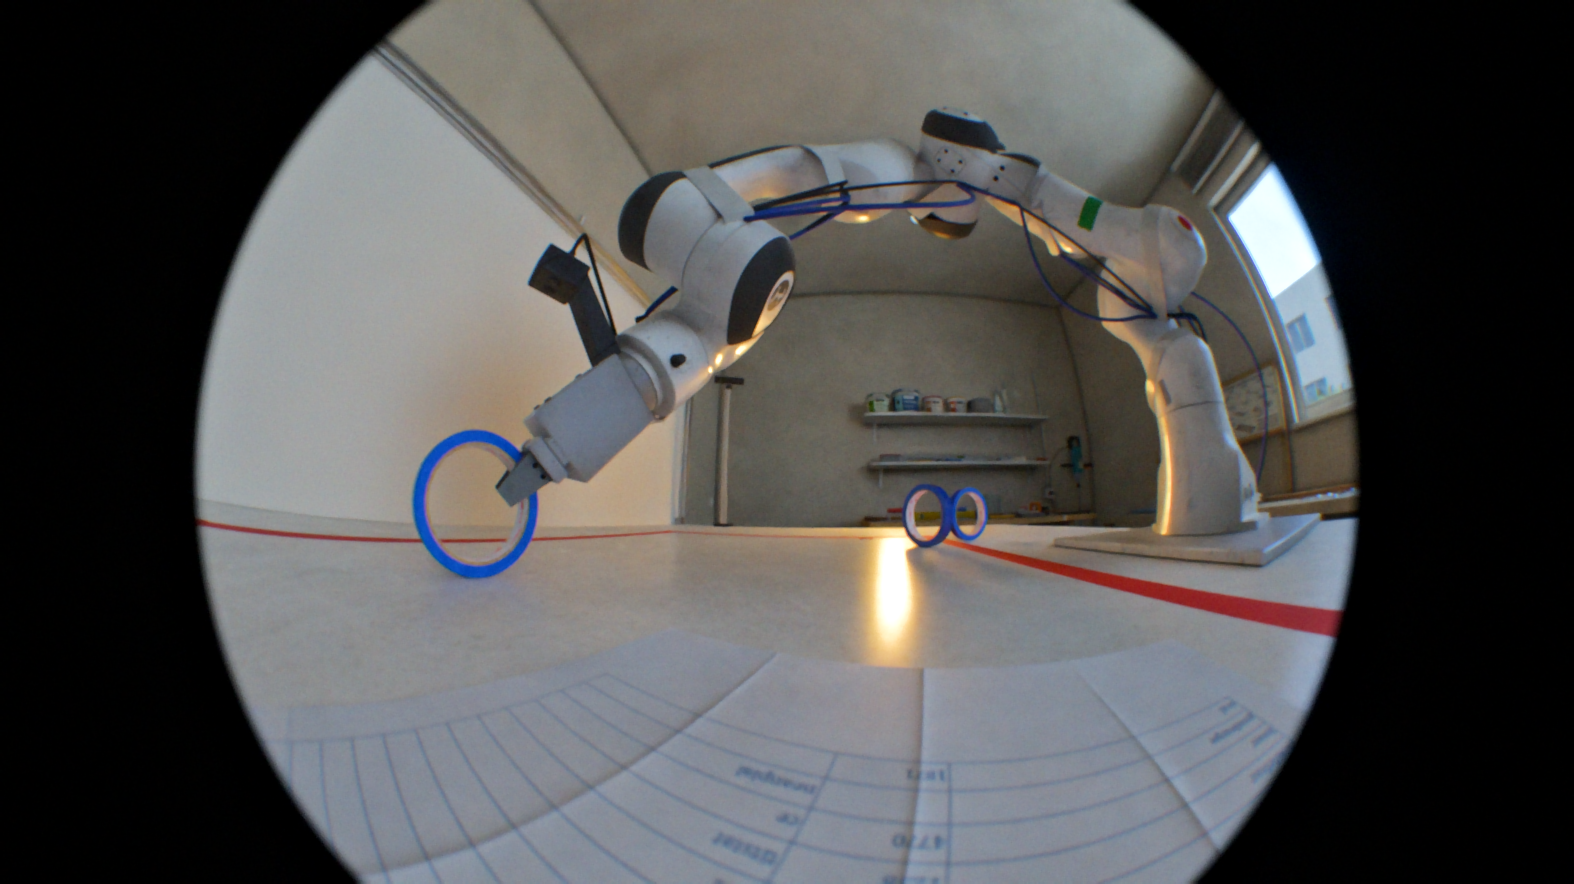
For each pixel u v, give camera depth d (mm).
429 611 83
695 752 52
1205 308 516
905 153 274
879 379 2240
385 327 234
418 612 77
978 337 2125
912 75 613
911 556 377
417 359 313
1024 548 360
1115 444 1519
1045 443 1934
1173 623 58
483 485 481
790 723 66
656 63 574
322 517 142
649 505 1108
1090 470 1820
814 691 82
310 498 124
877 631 132
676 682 84
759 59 618
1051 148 707
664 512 1209
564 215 556
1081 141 563
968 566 277
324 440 150
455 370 399
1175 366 172
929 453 2112
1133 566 156
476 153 263
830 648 116
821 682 88
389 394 267
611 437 227
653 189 203
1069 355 1942
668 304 1620
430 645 60
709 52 563
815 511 2217
